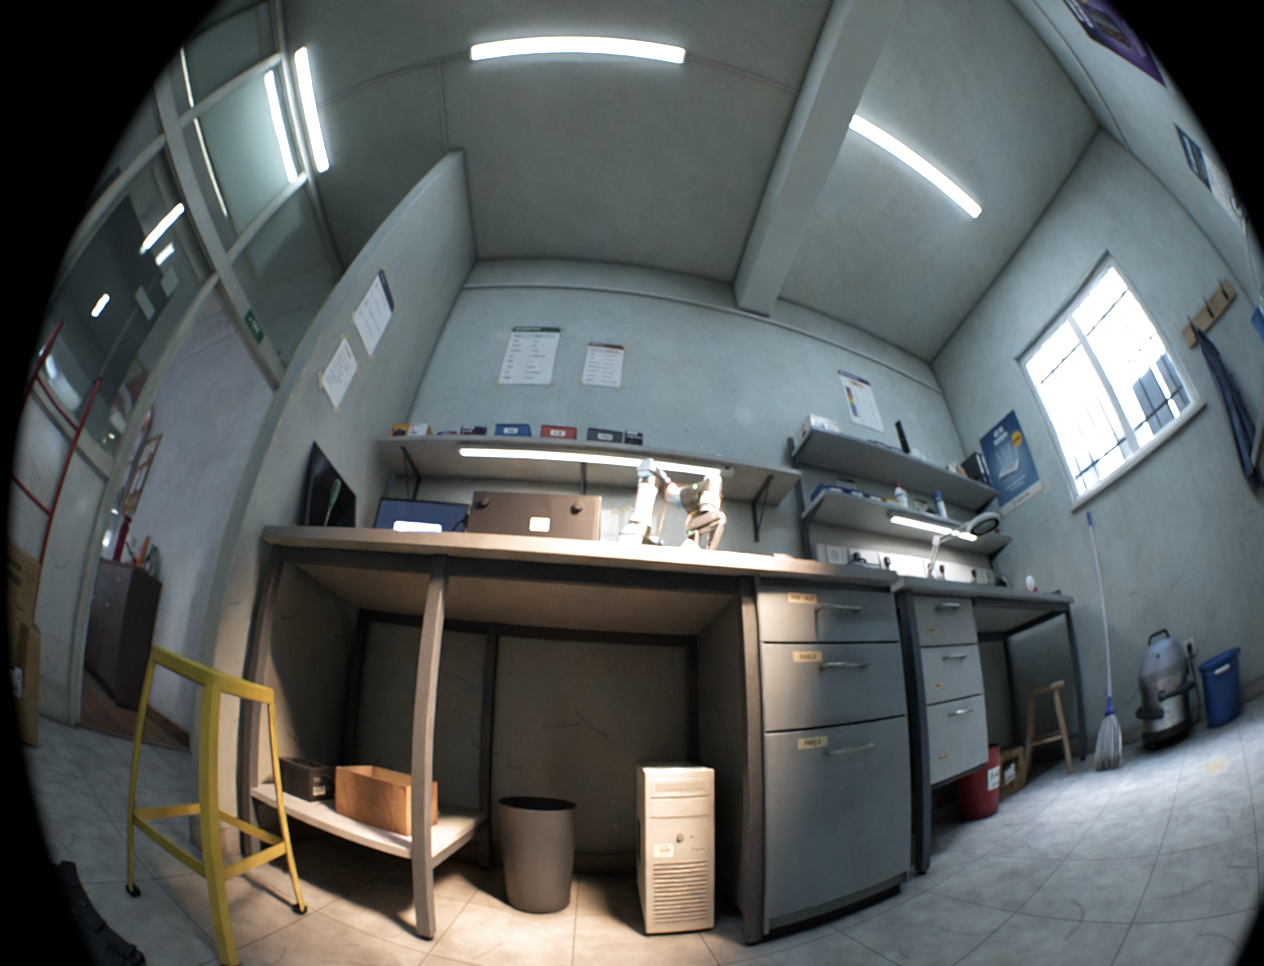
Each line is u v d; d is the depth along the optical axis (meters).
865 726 0.915
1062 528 1.586
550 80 1.152
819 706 0.908
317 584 1.035
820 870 0.781
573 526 1.055
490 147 1.436
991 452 2.203
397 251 1.172
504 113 1.269
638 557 0.902
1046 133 0.663
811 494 1.965
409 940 0.552
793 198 1.612
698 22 0.902
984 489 2.030
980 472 2.083
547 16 0.807
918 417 2.457
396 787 0.750
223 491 1.273
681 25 0.922
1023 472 1.905
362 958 0.415
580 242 2.131
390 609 1.286
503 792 1.286
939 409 2.592
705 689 1.372
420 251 1.369
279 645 0.813
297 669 0.904
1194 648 0.530
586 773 1.372
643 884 0.907
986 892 0.601
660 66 1.140
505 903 0.889
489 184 1.651
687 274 2.386
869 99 1.111
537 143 1.483
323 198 1.253
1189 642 0.571
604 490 1.735
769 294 2.223
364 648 1.272
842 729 0.901
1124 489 1.065
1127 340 1.380
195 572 1.094
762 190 1.792
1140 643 0.941
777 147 1.525
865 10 0.563
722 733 1.158
